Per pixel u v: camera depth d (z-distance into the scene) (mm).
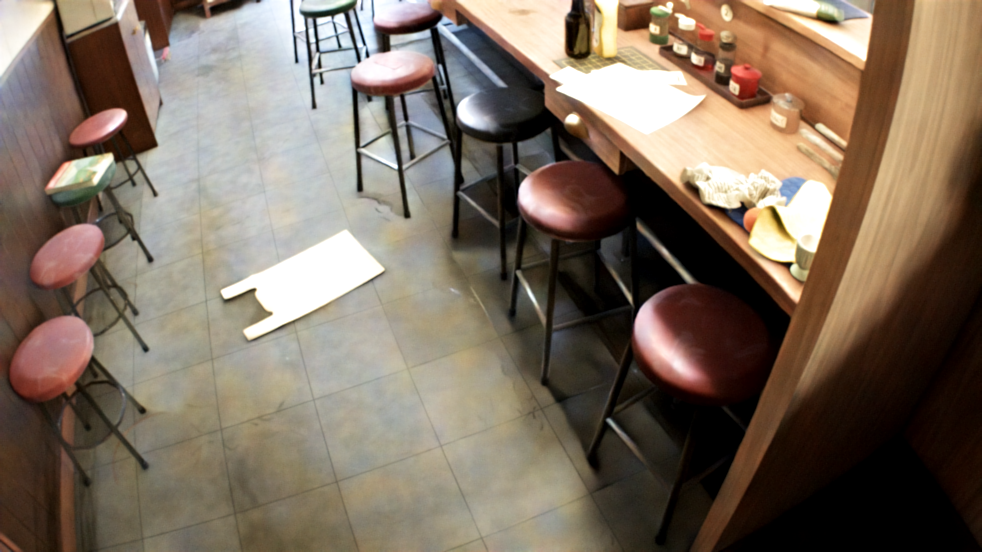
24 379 1385
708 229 1098
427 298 2156
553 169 1691
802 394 929
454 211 2295
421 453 1718
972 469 1217
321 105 3267
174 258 2420
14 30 1867
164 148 3117
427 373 1922
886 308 878
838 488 1503
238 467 1706
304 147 2956
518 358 1941
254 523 1574
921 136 628
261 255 2388
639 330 1274
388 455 1719
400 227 2447
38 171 2041
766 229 999
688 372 1175
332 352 2007
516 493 1610
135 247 2500
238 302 2205
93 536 1522
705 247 2249
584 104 1401
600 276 2068
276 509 1605
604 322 2022
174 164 2976
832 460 1294
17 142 1854
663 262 2206
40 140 2106
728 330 1240
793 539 1420
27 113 1986
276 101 3364
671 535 1481
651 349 1229
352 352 2002
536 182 1652
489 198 2543
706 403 1166
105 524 1555
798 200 1058
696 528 1486
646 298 2085
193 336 2095
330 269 2293
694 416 1196
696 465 1620
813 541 1405
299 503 1618
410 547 1514
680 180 1145
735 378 1156
